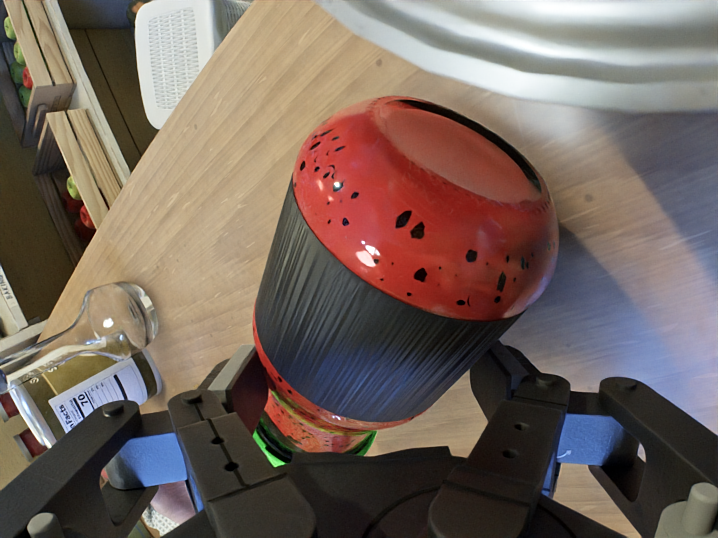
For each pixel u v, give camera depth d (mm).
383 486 67
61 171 1116
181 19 833
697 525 54
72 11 1214
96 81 1319
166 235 275
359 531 57
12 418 876
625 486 83
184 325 306
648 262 122
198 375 324
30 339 713
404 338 92
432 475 69
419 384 107
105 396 329
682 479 63
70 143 892
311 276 95
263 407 136
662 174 112
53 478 65
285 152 189
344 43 153
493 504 50
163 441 91
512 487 53
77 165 892
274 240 114
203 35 806
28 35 868
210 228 243
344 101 163
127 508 84
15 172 1051
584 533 52
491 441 68
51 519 55
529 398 91
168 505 373
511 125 132
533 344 155
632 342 133
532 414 76
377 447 230
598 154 120
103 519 73
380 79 151
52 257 1071
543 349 153
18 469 846
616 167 118
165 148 241
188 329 305
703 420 126
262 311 123
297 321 105
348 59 155
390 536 56
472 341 96
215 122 208
